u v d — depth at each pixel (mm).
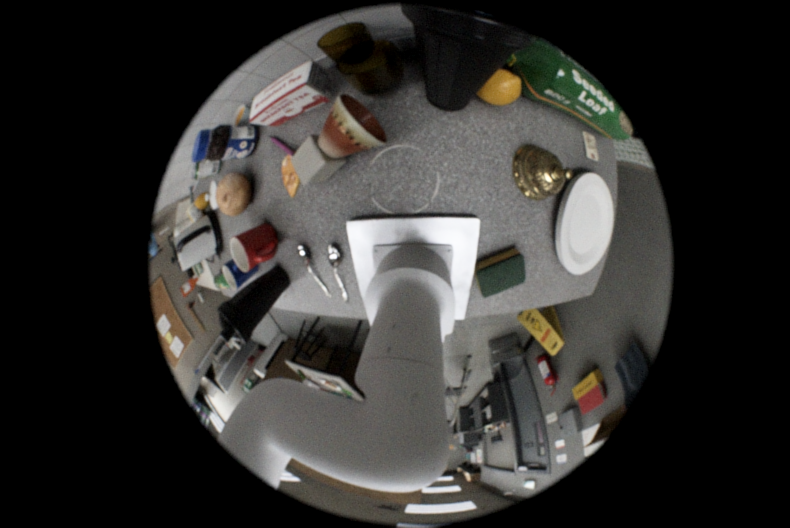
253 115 88
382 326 140
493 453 2080
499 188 210
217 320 863
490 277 250
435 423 67
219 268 369
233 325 146
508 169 194
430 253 232
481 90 111
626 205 298
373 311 220
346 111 103
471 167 201
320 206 245
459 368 2078
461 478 1604
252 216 256
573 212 189
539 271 269
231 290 419
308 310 374
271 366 1562
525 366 1635
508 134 165
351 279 310
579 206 181
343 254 285
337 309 357
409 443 51
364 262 271
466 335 1678
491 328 1609
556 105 90
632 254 308
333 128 123
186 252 134
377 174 217
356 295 329
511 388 1954
